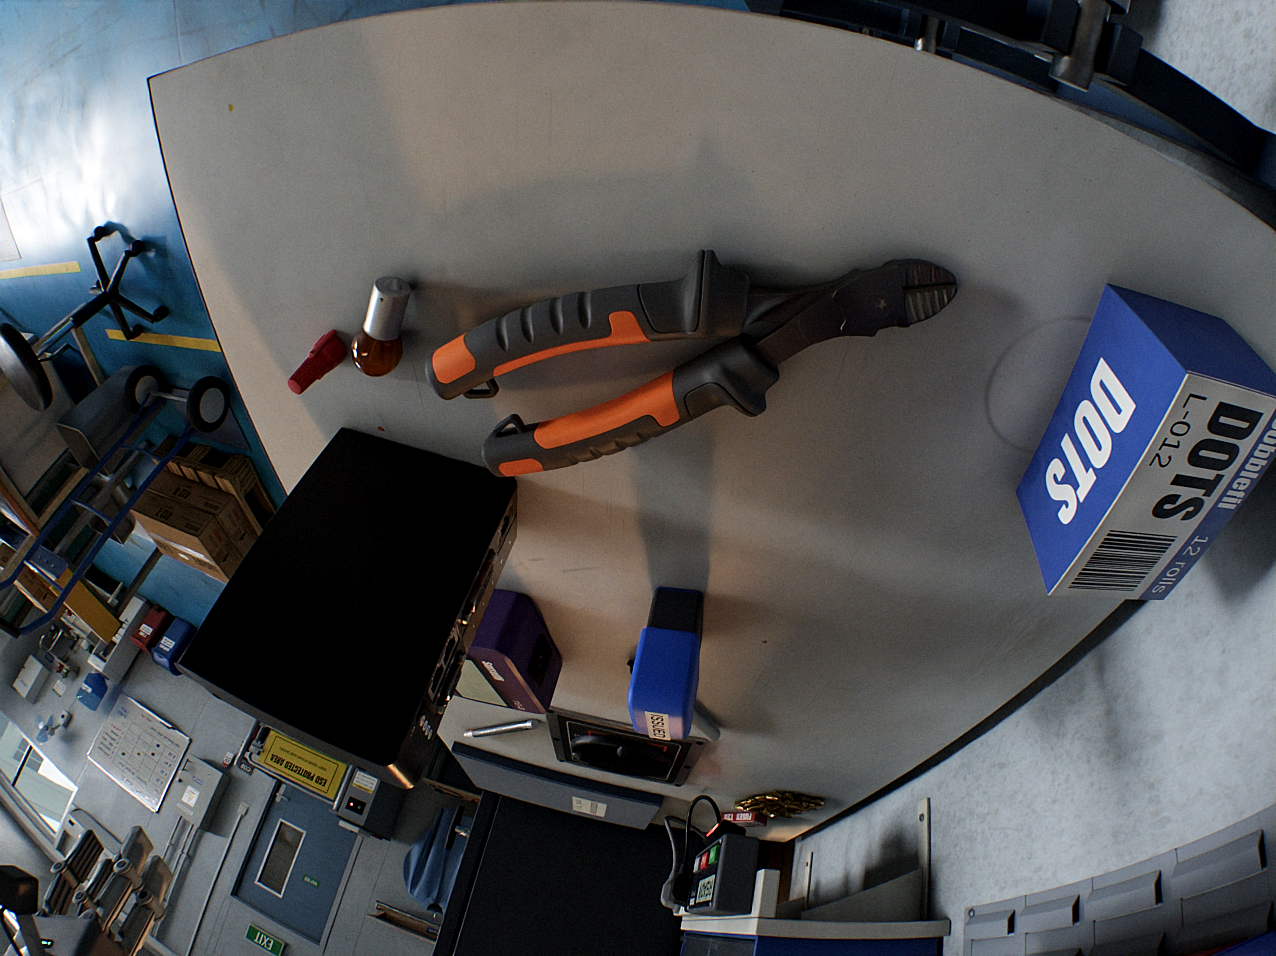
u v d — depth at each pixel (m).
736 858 0.413
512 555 0.323
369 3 0.757
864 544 0.263
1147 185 0.121
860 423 0.215
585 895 0.741
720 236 0.174
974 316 0.173
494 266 0.195
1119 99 0.239
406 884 3.126
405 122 0.158
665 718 0.270
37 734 2.978
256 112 0.155
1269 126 0.148
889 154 0.143
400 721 0.181
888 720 0.401
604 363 0.218
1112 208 0.131
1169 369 0.117
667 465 0.250
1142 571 0.162
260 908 2.782
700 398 0.195
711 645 0.355
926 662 0.331
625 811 0.714
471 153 0.165
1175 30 0.204
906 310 0.171
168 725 3.528
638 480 0.260
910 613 0.296
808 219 0.164
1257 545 0.180
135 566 3.479
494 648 0.320
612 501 0.274
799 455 0.233
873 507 0.245
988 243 0.154
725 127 0.148
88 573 4.076
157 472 1.381
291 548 0.217
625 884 0.761
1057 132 0.122
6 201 1.084
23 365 0.895
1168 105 0.141
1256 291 0.126
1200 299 0.138
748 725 0.442
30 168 0.989
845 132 0.142
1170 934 0.141
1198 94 0.130
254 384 0.263
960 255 0.159
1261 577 0.173
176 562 3.007
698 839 0.826
